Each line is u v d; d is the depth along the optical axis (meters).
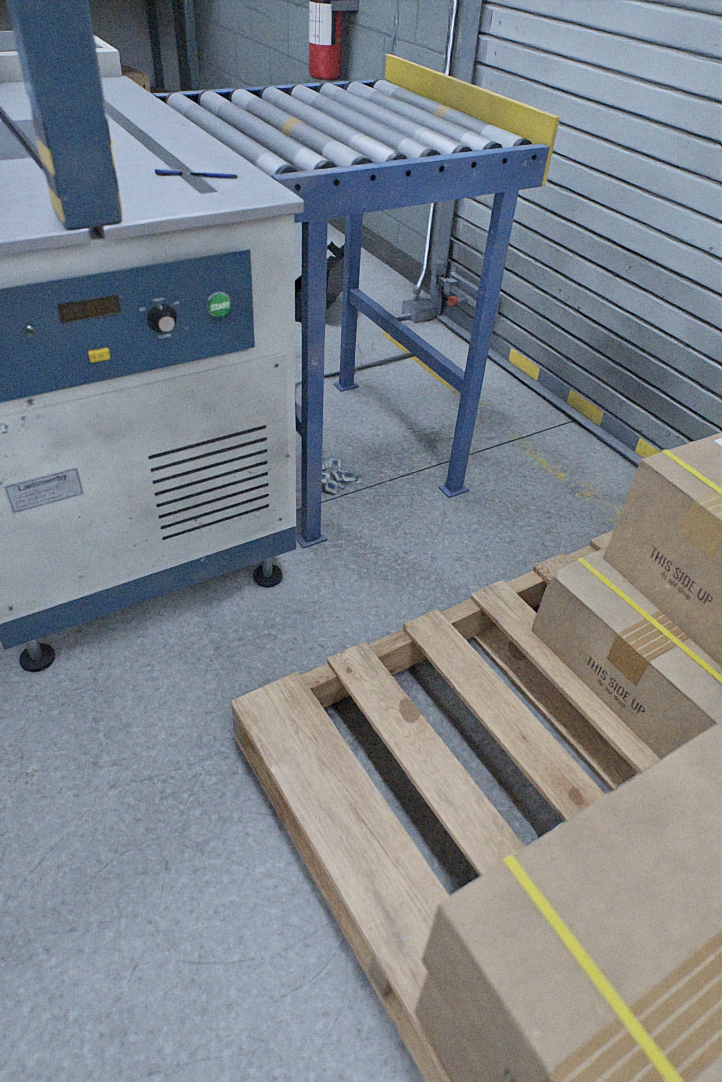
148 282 1.110
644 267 1.982
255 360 1.305
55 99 0.911
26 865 1.239
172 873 1.242
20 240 0.987
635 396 2.143
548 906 0.784
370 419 2.294
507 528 1.945
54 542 1.324
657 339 2.016
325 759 1.280
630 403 2.169
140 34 4.346
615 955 0.754
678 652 1.280
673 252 1.893
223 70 4.012
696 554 1.237
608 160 1.978
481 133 1.565
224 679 1.540
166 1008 1.097
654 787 0.897
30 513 1.263
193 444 1.347
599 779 1.414
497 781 1.400
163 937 1.168
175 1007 1.098
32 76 0.891
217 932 1.178
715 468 1.277
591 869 0.818
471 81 2.301
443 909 0.779
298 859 1.270
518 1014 0.710
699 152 1.752
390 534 1.903
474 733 1.475
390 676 1.419
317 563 1.810
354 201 1.346
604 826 0.857
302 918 1.200
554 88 2.072
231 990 1.119
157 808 1.325
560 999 0.722
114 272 1.076
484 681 1.423
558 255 2.234
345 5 2.791
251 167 1.263
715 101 1.693
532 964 0.744
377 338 2.691
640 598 1.371
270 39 3.473
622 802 0.880
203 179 1.202
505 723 1.355
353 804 1.222
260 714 1.341
